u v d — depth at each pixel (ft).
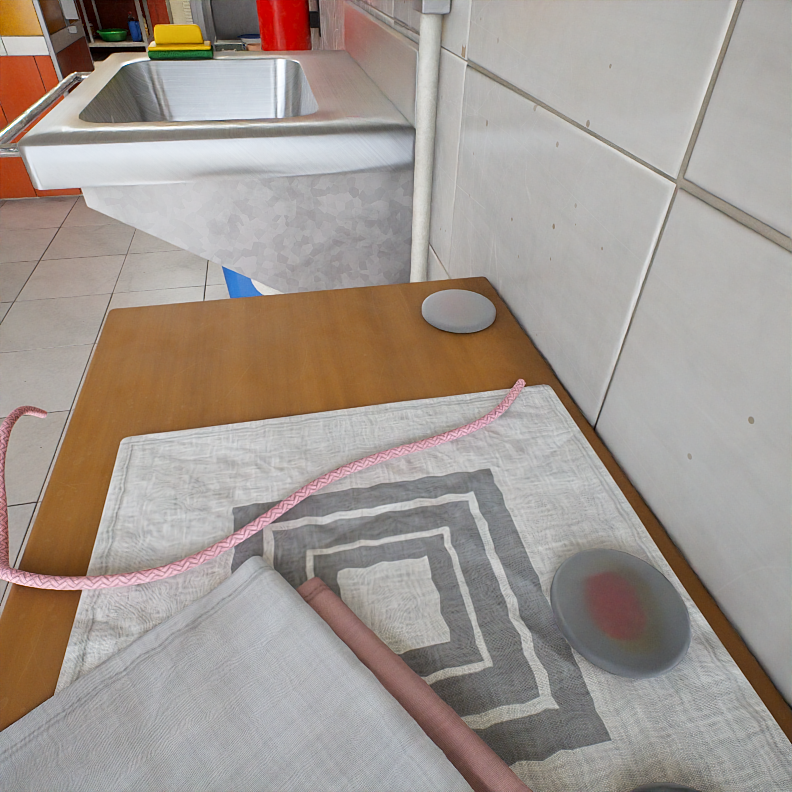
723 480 0.776
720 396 0.763
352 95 2.407
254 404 1.116
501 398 1.141
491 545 0.864
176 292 6.643
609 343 1.015
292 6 4.603
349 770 0.591
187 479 0.954
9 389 5.192
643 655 0.712
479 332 1.336
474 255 1.673
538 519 0.905
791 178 0.622
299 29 4.730
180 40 3.041
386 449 1.019
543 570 0.831
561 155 1.102
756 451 0.714
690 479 0.844
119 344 1.269
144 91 3.019
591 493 0.949
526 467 0.993
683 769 0.634
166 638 0.729
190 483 0.947
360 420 1.079
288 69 3.113
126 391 1.140
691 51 0.741
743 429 0.730
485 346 1.290
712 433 0.787
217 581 0.805
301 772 0.589
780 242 0.650
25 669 0.709
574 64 1.019
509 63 1.282
